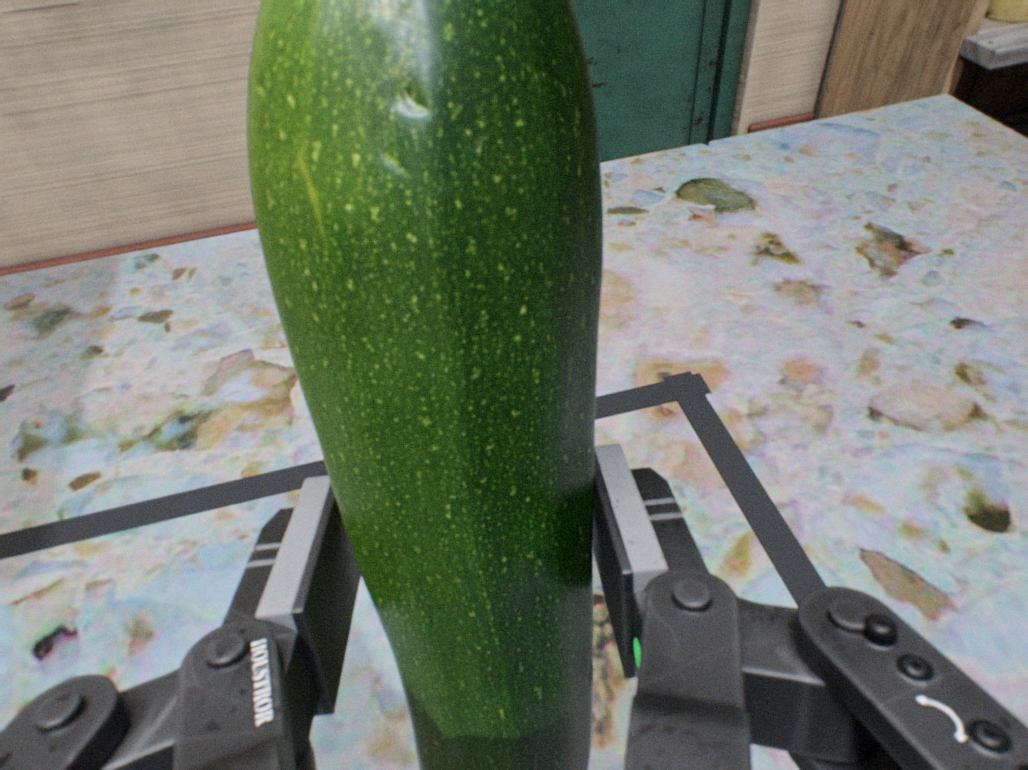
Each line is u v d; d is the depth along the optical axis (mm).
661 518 116
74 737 82
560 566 113
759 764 363
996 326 580
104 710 85
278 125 82
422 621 111
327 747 384
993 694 380
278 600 100
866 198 730
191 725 82
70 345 653
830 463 494
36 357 644
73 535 498
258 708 83
